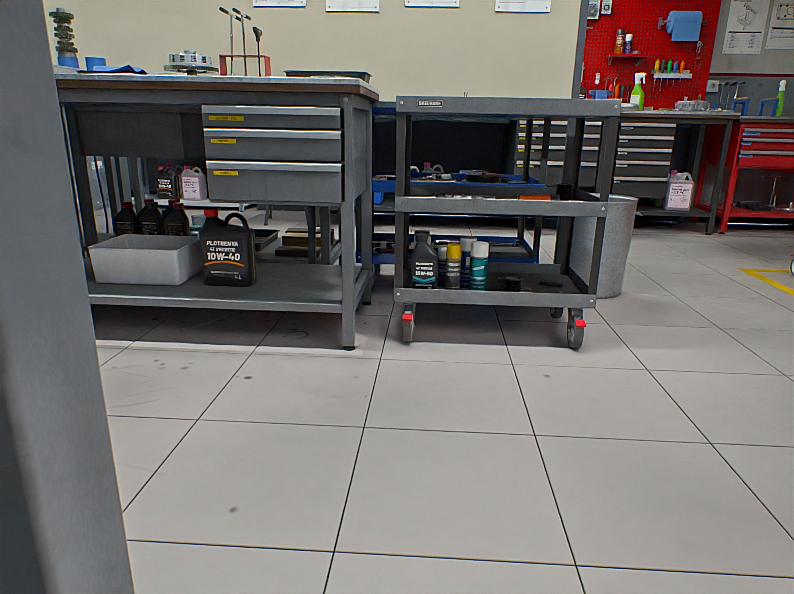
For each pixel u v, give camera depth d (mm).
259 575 984
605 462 1339
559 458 1351
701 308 2515
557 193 2206
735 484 1266
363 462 1319
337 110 1704
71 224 169
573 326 2010
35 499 159
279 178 1800
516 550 1055
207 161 1773
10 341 146
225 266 2072
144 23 2231
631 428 1494
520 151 4033
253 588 957
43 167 156
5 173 143
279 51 2234
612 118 1779
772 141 4097
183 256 2114
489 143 4777
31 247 153
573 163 2250
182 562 1010
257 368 1810
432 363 1876
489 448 1387
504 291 2071
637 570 1013
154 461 1307
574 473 1294
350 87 1680
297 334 2107
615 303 2561
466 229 4316
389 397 1636
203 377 1739
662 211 4275
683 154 4717
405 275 2324
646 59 4486
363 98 2021
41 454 160
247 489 1214
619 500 1203
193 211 4902
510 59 2197
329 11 2181
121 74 1705
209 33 2229
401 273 1968
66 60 2119
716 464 1341
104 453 191
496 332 2170
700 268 3246
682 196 4304
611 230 2513
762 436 1468
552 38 2167
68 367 170
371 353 1946
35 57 152
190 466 1290
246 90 1699
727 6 4375
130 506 1153
